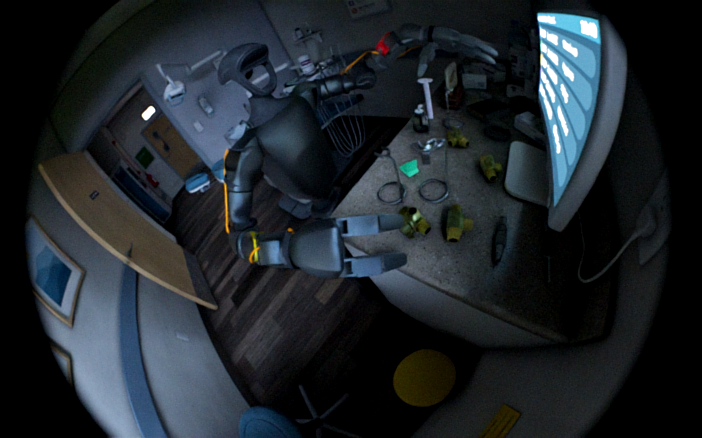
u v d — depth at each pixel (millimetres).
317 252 272
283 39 1923
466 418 296
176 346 823
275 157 439
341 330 1127
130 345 447
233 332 1336
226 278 1731
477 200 346
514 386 220
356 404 807
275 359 1113
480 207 335
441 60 1282
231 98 1895
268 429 416
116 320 477
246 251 351
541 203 273
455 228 288
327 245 267
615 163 111
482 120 470
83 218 460
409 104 1909
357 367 954
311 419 720
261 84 2098
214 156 2022
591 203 189
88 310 287
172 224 3269
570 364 103
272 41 1889
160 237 1588
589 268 154
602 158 71
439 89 675
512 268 249
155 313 890
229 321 1415
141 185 2607
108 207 858
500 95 533
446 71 466
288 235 291
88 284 384
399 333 1006
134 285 847
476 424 228
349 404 816
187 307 1349
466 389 471
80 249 424
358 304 1198
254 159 400
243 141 391
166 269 1246
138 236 1143
